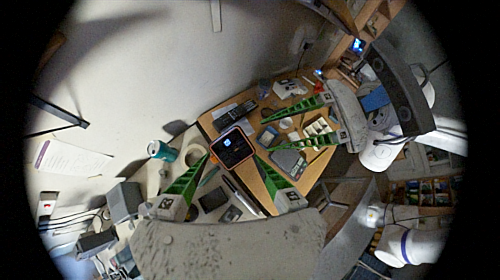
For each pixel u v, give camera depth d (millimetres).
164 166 323
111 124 142
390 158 111
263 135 377
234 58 277
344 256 245
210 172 326
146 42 96
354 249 254
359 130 101
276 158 329
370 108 83
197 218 281
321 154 373
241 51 267
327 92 125
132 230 213
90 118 87
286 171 323
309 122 428
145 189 283
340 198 1035
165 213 50
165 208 54
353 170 1196
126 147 220
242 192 326
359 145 100
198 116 402
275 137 379
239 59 293
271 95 456
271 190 98
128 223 219
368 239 266
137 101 170
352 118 106
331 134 133
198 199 282
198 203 298
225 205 307
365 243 259
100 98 90
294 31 281
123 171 258
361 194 386
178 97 262
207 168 341
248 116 402
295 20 228
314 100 133
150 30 84
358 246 258
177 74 203
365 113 96
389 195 1031
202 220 281
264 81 369
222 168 346
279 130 395
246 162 341
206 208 293
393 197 950
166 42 124
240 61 303
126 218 174
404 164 779
